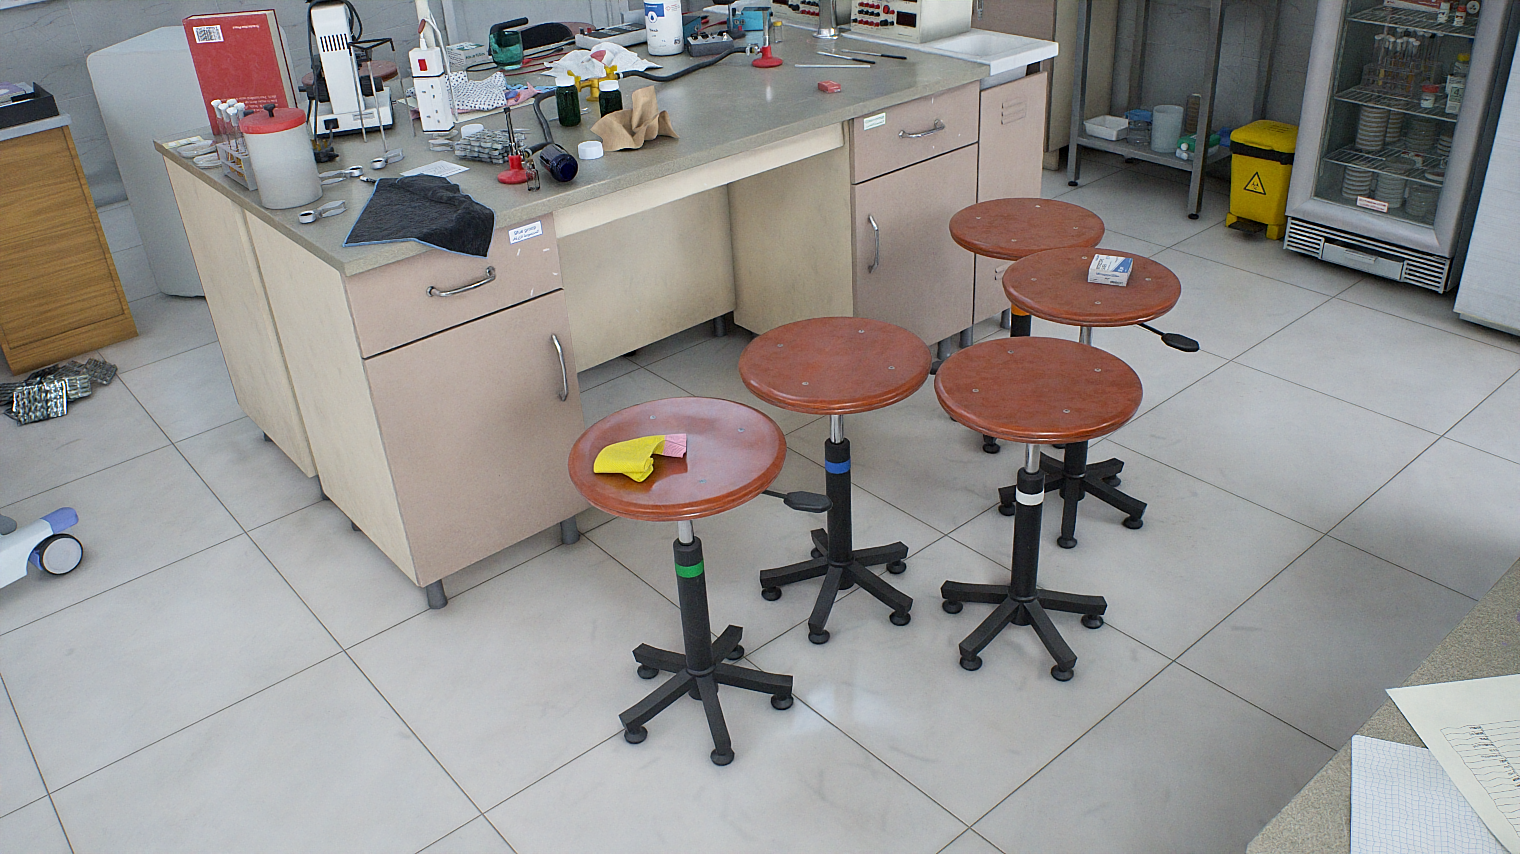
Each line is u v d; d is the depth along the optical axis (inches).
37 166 141.56
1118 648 93.26
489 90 115.91
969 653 90.98
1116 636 94.48
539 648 97.35
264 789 85.36
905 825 79.50
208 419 134.84
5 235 141.91
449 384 93.25
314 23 105.13
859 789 82.47
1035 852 76.90
